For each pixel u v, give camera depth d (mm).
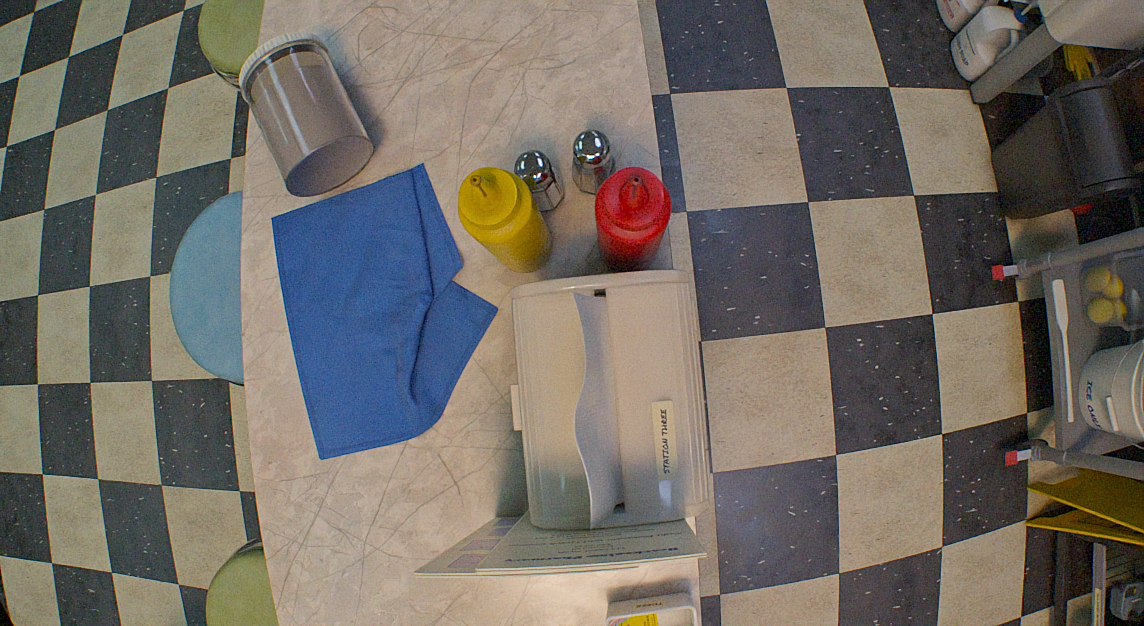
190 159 1497
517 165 546
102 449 1407
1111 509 980
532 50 664
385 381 625
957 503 1278
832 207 1387
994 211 1364
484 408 617
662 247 629
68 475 1403
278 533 610
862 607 1261
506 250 500
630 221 433
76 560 1368
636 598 585
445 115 659
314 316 638
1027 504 1260
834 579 1276
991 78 1285
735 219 1396
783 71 1436
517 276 633
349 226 648
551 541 418
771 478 1318
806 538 1295
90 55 1589
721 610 1284
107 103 1553
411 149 656
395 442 616
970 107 1401
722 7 1466
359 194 652
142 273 1464
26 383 1449
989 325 1329
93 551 1369
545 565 347
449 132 656
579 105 652
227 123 1503
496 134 653
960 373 1320
